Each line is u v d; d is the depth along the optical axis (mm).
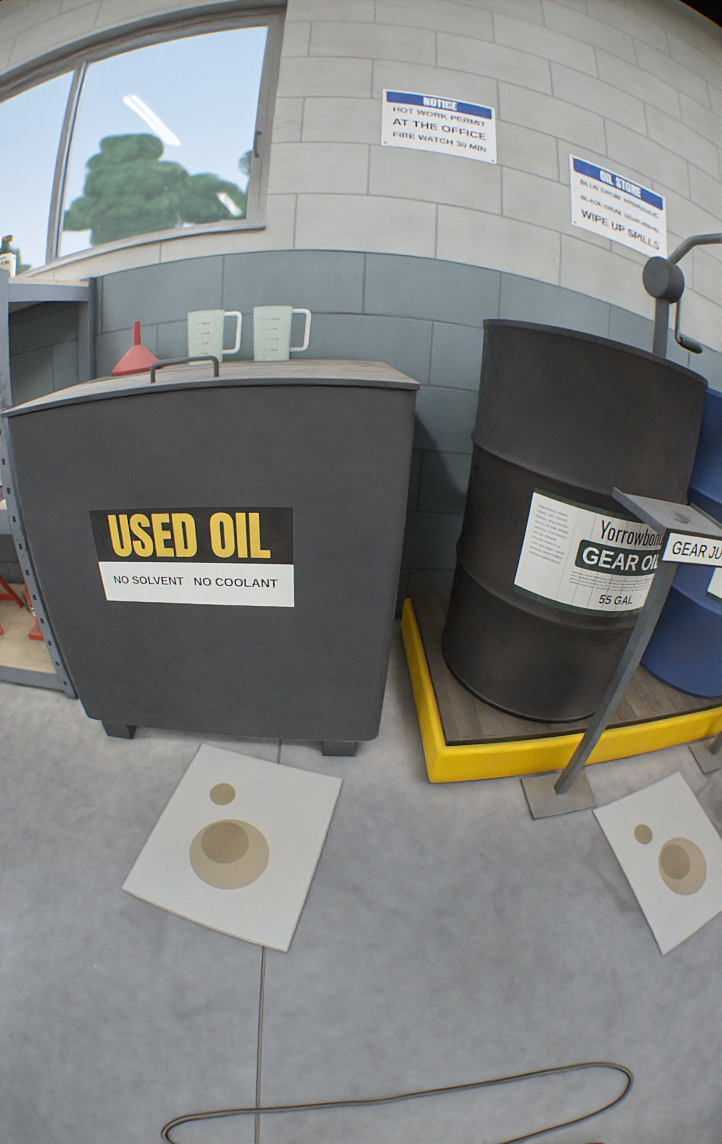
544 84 603
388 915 745
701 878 665
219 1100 347
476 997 558
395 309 1125
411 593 1610
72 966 528
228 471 751
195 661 960
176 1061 406
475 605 1051
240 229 970
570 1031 441
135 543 814
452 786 1043
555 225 932
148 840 849
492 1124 291
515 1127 274
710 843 745
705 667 1010
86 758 1025
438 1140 278
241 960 634
